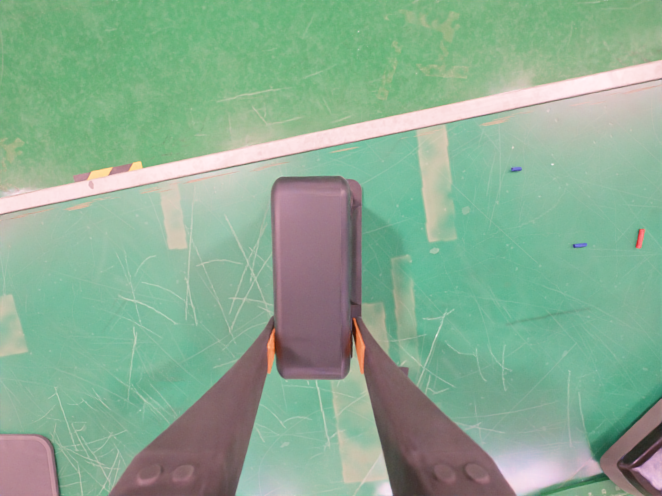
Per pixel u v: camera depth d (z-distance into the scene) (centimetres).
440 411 8.8
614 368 23.4
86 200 23.8
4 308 25.0
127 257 24.1
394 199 22.8
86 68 100.9
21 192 106.3
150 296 24.4
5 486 26.5
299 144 22.6
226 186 23.2
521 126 21.9
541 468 24.5
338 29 96.4
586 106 21.5
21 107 103.2
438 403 24.3
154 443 7.4
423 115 22.0
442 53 95.8
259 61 98.4
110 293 24.5
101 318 24.8
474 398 24.1
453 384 24.1
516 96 21.6
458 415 24.4
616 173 21.9
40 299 24.8
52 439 26.1
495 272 23.0
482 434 24.4
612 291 22.8
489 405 24.2
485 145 22.1
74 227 24.0
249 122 100.5
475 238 22.8
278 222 13.5
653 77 21.1
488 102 21.7
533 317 23.3
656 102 21.3
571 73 94.9
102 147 103.4
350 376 24.4
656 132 21.5
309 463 25.3
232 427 8.2
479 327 23.5
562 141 21.9
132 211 23.7
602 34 93.4
